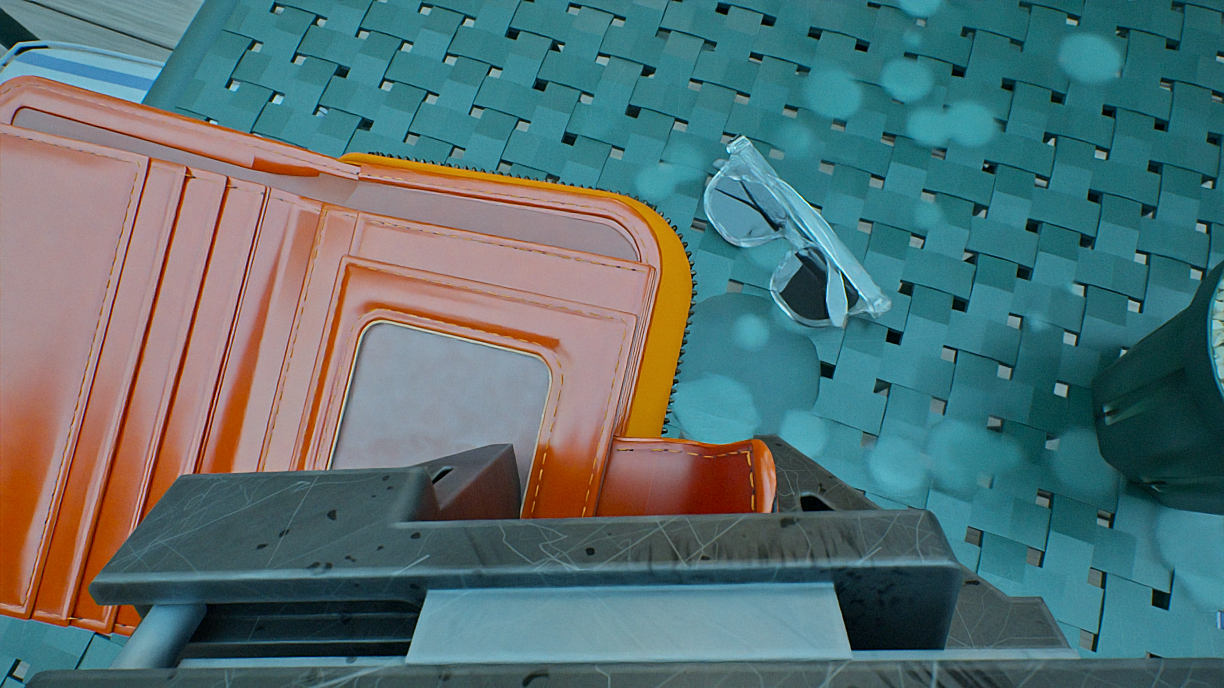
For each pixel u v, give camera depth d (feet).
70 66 2.658
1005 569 1.298
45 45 2.889
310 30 1.675
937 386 1.402
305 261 0.512
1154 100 1.586
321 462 0.473
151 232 0.513
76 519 0.505
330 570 0.235
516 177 0.493
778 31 1.654
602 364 0.430
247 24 1.678
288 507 0.262
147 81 2.638
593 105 1.605
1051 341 1.426
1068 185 1.528
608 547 0.234
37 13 4.636
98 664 1.273
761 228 1.488
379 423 0.472
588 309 0.437
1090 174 1.532
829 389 1.403
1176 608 1.278
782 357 1.417
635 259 0.455
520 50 1.647
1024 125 1.573
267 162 0.526
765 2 1.679
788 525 0.236
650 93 1.609
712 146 1.567
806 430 1.371
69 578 0.503
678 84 1.618
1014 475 1.349
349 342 0.476
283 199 0.521
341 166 0.522
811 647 0.206
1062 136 1.566
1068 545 1.309
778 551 0.227
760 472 0.356
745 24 1.661
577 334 0.435
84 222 0.512
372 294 0.473
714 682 0.190
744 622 0.215
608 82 1.617
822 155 1.557
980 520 1.327
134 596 0.242
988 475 3.727
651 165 1.557
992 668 0.188
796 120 1.584
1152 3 1.666
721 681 0.191
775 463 0.390
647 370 0.450
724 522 0.239
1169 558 1.303
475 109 4.381
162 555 0.246
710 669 0.194
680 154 1.553
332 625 0.256
